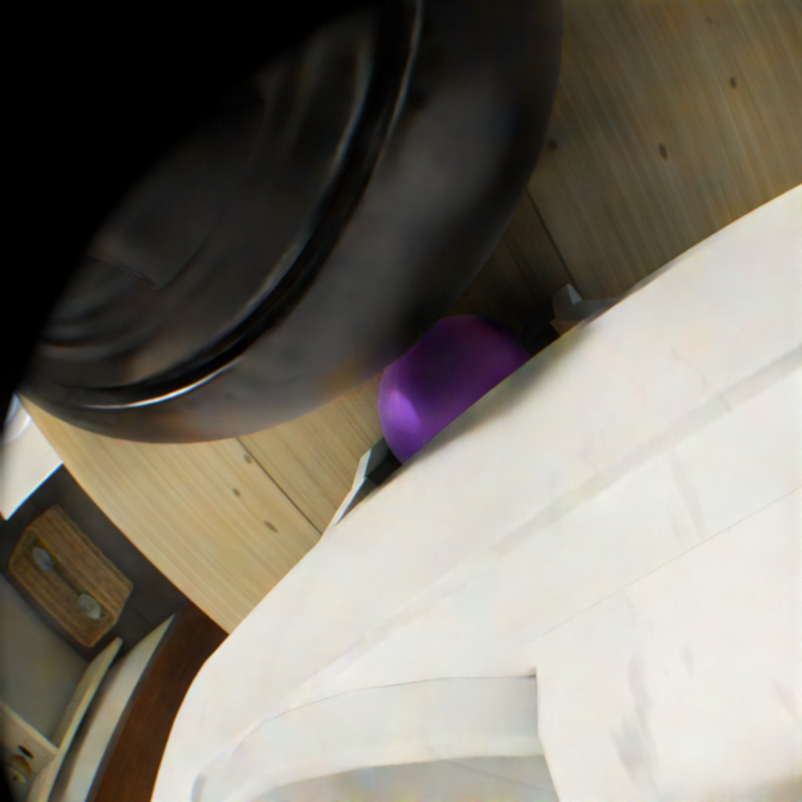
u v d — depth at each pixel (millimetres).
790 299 51
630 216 116
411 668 62
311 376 62
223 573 165
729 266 60
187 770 92
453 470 73
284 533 159
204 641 1108
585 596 51
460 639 59
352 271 51
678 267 67
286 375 59
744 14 81
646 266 125
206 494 144
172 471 135
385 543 75
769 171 111
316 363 61
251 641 95
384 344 66
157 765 861
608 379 62
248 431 70
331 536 91
